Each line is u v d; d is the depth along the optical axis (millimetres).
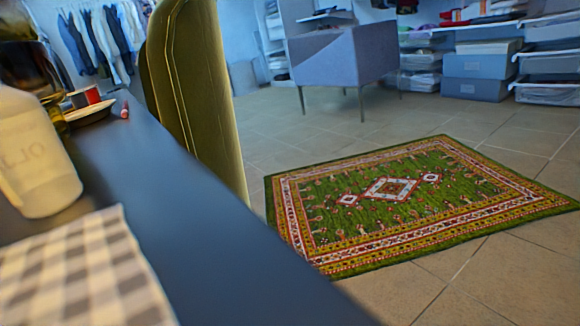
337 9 3046
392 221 1040
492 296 673
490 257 782
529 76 1890
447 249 858
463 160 1296
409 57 2372
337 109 2533
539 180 1037
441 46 2423
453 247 858
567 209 863
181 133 274
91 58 2878
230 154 345
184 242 67
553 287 658
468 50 1913
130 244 68
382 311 724
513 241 810
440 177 1218
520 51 1676
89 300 52
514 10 1609
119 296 51
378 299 763
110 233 74
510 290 675
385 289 788
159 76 257
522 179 1052
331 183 1394
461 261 800
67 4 2989
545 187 977
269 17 3953
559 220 839
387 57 2125
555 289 653
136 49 3091
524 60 1627
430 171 1283
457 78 2082
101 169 136
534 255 748
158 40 241
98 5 3162
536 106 1694
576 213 851
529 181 1034
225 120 332
